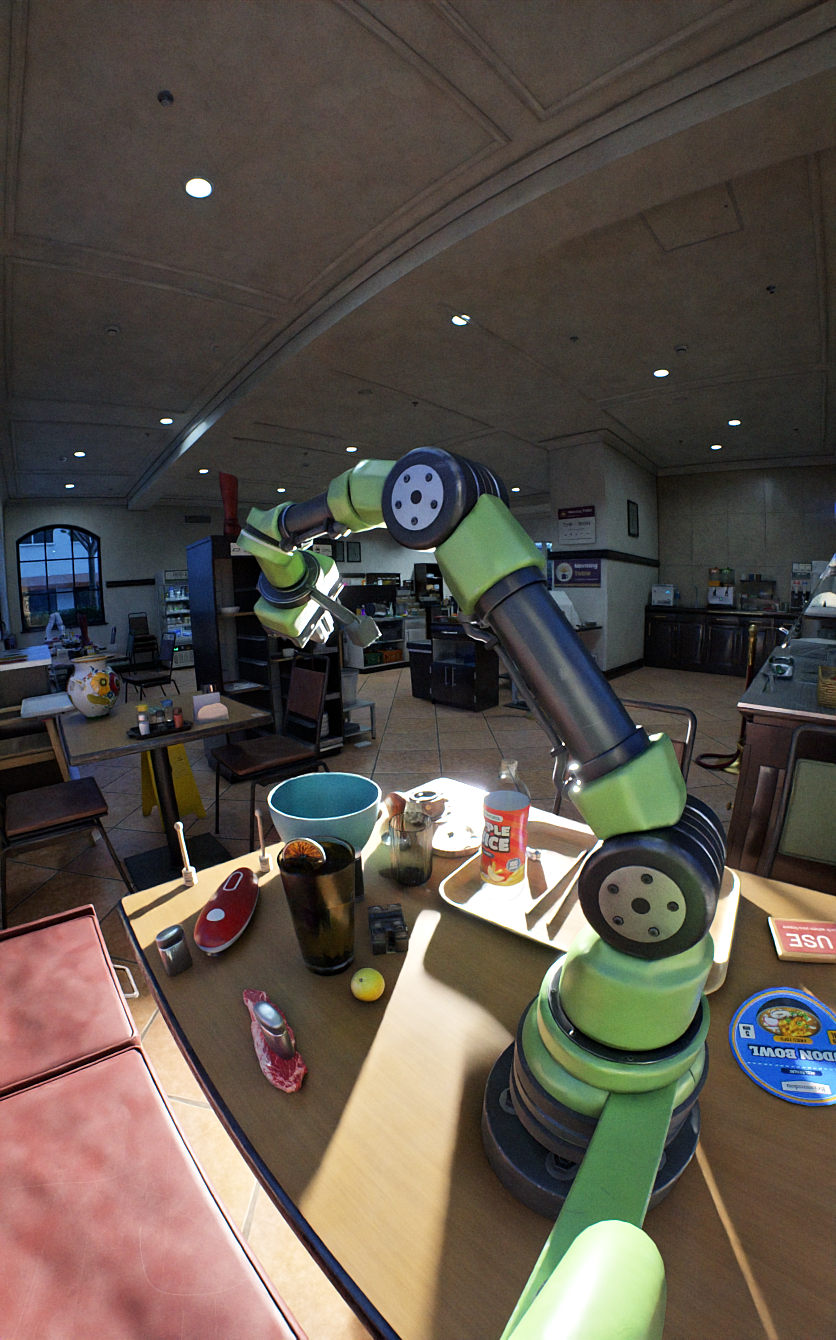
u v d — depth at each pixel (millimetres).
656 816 210
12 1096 447
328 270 2213
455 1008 435
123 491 6792
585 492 5469
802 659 1801
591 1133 203
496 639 271
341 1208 228
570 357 3337
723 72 776
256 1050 368
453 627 4496
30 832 1281
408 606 9798
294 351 2912
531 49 854
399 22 780
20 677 2094
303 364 3092
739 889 545
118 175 1249
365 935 561
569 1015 240
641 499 6209
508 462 6778
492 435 5514
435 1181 250
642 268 2059
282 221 1765
